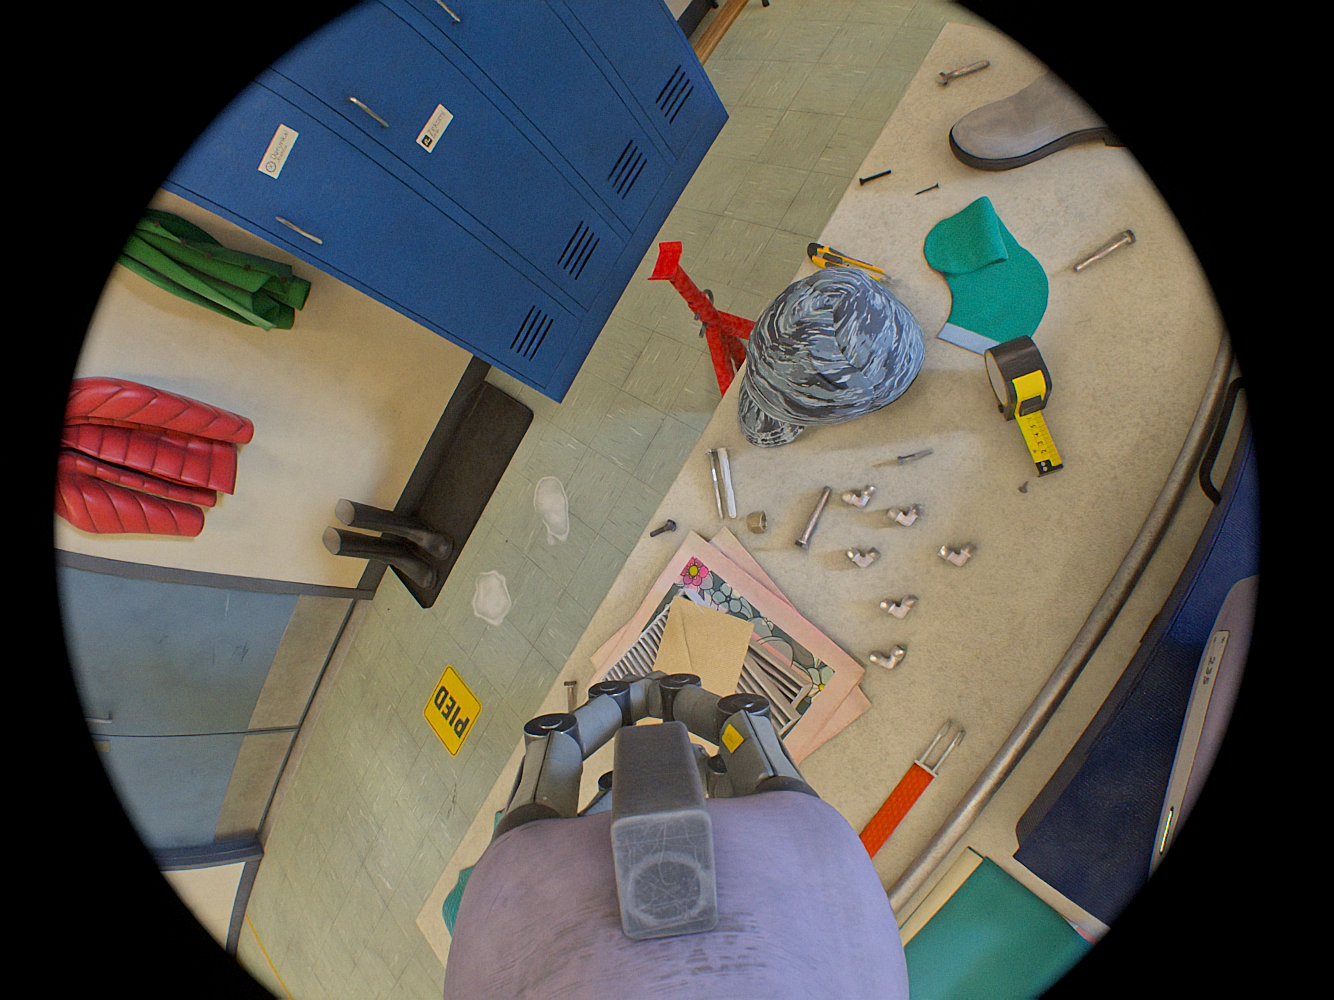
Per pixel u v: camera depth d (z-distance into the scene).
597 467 1.797
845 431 0.648
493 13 1.097
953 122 0.637
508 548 1.942
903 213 0.655
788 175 1.620
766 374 0.578
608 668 0.749
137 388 1.168
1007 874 0.474
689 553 0.713
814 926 0.080
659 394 1.719
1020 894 0.463
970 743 0.520
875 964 0.079
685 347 1.701
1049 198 0.562
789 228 1.584
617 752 0.091
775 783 0.120
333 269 1.184
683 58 1.529
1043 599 0.510
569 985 0.070
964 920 0.483
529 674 1.785
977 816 0.490
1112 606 0.460
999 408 0.551
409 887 1.913
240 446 1.625
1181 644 0.382
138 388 1.170
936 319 0.613
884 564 0.598
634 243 1.802
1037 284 0.556
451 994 0.082
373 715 2.189
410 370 1.945
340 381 1.773
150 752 1.898
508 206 1.417
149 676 1.784
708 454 0.728
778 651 0.629
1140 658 0.410
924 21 1.455
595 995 0.067
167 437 1.372
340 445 1.888
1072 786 0.406
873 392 0.551
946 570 0.563
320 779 2.332
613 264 1.785
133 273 1.152
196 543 1.653
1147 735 0.383
